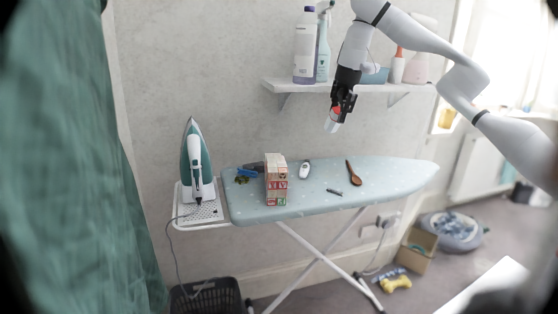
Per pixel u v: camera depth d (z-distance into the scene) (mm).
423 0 1067
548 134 2311
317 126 1157
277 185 805
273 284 1455
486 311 90
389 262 1732
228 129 1037
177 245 1181
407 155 1404
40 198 238
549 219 79
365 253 1606
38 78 215
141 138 946
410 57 1162
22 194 213
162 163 1009
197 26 858
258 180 978
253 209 812
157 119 938
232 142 1064
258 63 970
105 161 370
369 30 674
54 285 203
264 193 898
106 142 385
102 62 393
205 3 836
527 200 2409
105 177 369
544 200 2338
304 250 1451
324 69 932
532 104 2265
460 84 565
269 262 1405
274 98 1044
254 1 880
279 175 792
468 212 2313
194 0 822
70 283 282
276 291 1489
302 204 850
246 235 1280
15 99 193
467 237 1946
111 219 389
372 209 1489
